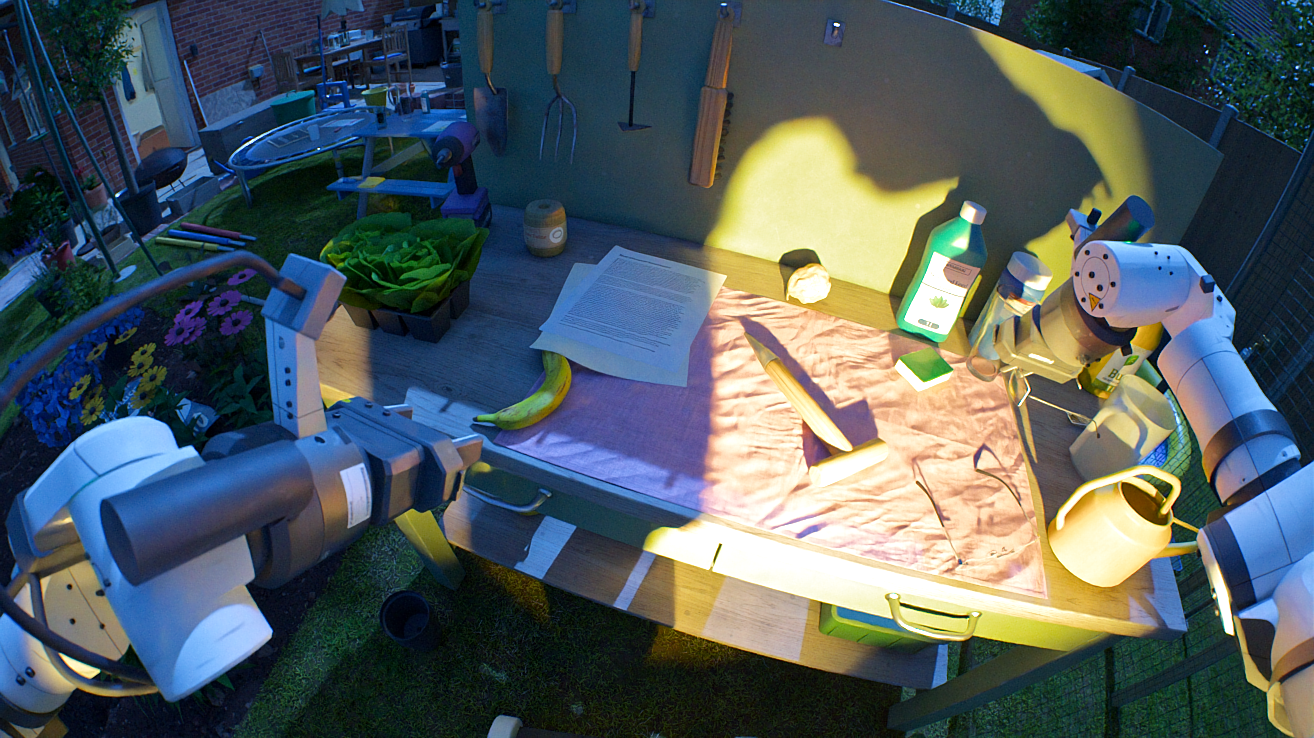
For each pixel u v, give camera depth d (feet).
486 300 2.513
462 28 2.478
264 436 0.690
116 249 7.826
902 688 3.627
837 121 2.301
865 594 1.908
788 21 2.027
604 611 4.090
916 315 2.501
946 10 15.708
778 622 3.452
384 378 2.063
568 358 2.231
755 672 3.769
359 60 19.208
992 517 1.748
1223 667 3.193
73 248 8.614
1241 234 6.218
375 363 2.126
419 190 7.775
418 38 21.017
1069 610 1.437
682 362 2.262
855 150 2.372
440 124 8.348
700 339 2.393
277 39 15.899
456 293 2.291
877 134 2.271
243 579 0.544
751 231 2.913
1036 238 2.274
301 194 9.998
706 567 2.136
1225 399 0.683
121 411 3.477
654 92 2.500
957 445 2.020
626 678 3.683
